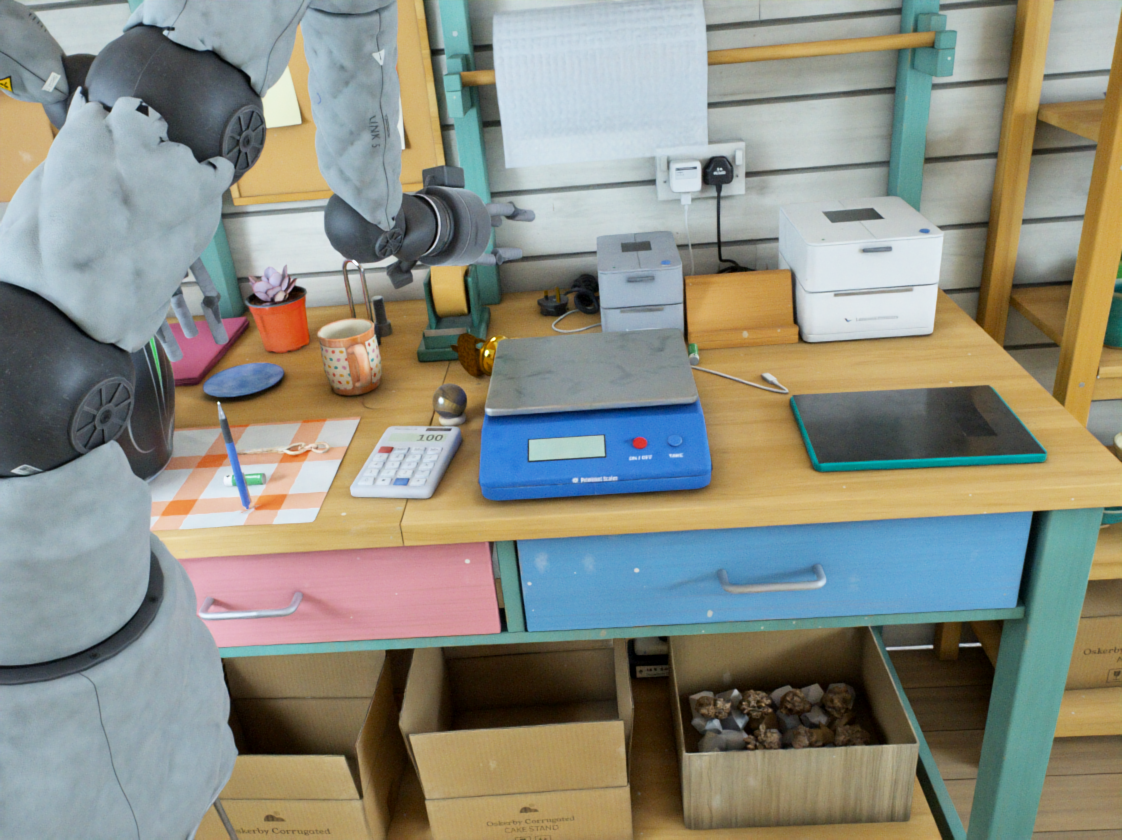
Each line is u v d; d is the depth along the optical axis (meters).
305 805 1.433
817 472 1.050
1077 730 1.688
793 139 1.554
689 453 1.025
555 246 1.649
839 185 1.587
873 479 1.027
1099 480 0.988
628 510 1.014
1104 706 1.679
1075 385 1.366
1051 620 1.090
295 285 1.545
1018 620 1.121
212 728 0.758
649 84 1.520
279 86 1.524
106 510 0.563
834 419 1.132
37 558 0.533
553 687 1.748
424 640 1.141
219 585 1.105
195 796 0.722
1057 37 1.472
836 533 1.049
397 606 1.113
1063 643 1.105
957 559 1.061
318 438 1.228
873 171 1.575
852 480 1.029
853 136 1.550
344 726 1.651
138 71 0.526
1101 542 1.530
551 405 1.071
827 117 1.537
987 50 1.483
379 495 1.078
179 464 1.196
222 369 1.475
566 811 1.446
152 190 0.526
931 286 1.320
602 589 1.093
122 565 0.586
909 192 1.527
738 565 1.073
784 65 1.501
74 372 0.510
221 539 1.042
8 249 0.511
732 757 1.422
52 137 1.406
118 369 0.538
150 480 1.152
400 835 1.537
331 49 0.704
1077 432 1.080
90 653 0.594
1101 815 1.638
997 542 1.049
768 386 1.256
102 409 0.530
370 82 0.728
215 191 0.562
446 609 1.113
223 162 0.556
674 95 1.527
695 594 1.093
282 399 1.353
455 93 1.373
